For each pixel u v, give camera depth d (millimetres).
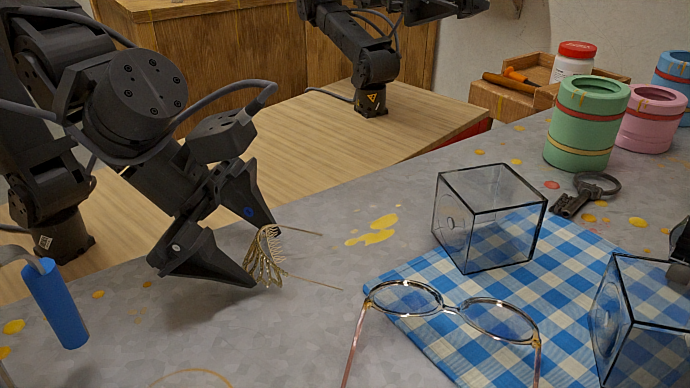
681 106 671
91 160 591
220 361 407
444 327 433
